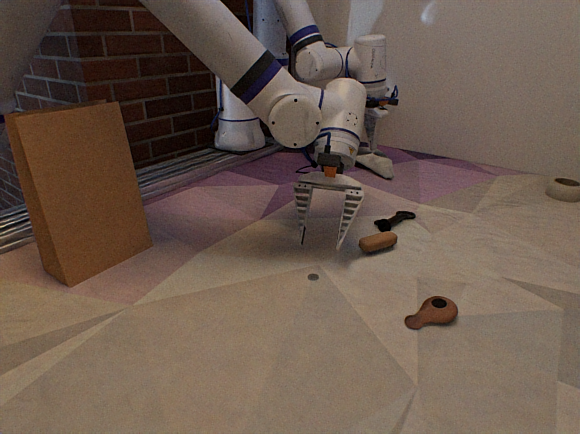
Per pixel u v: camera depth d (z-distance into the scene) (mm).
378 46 1202
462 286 765
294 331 647
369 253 877
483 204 1133
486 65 1363
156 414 502
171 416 500
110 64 1259
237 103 1383
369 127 1371
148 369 570
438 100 1502
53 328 644
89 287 750
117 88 1300
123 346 611
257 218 1035
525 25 1254
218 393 534
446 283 774
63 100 1338
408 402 523
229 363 583
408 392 538
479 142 1466
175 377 558
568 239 943
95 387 539
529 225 1012
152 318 672
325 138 833
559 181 1213
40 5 739
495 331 649
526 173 1391
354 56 1248
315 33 1187
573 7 1165
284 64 1482
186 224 999
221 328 652
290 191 1210
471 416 503
